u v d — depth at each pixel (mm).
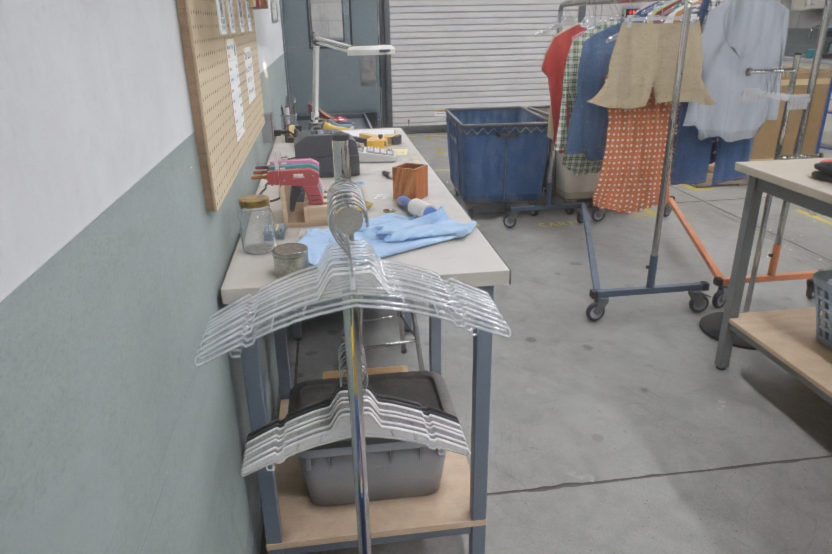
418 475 1691
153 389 832
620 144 3126
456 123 4659
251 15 2140
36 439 510
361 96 4497
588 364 2745
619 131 3103
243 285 1314
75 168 627
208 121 1225
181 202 1057
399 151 2624
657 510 1928
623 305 3298
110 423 672
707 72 3332
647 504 1953
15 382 483
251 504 1581
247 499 1525
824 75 5303
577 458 2162
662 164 3178
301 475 1822
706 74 3336
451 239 1565
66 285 586
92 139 678
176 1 1117
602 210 4612
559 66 3591
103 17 738
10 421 472
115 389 693
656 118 3076
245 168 1896
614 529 1860
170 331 934
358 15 4297
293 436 1187
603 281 3601
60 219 585
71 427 576
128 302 756
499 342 2945
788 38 8399
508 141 4505
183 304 1024
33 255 528
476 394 1501
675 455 2167
